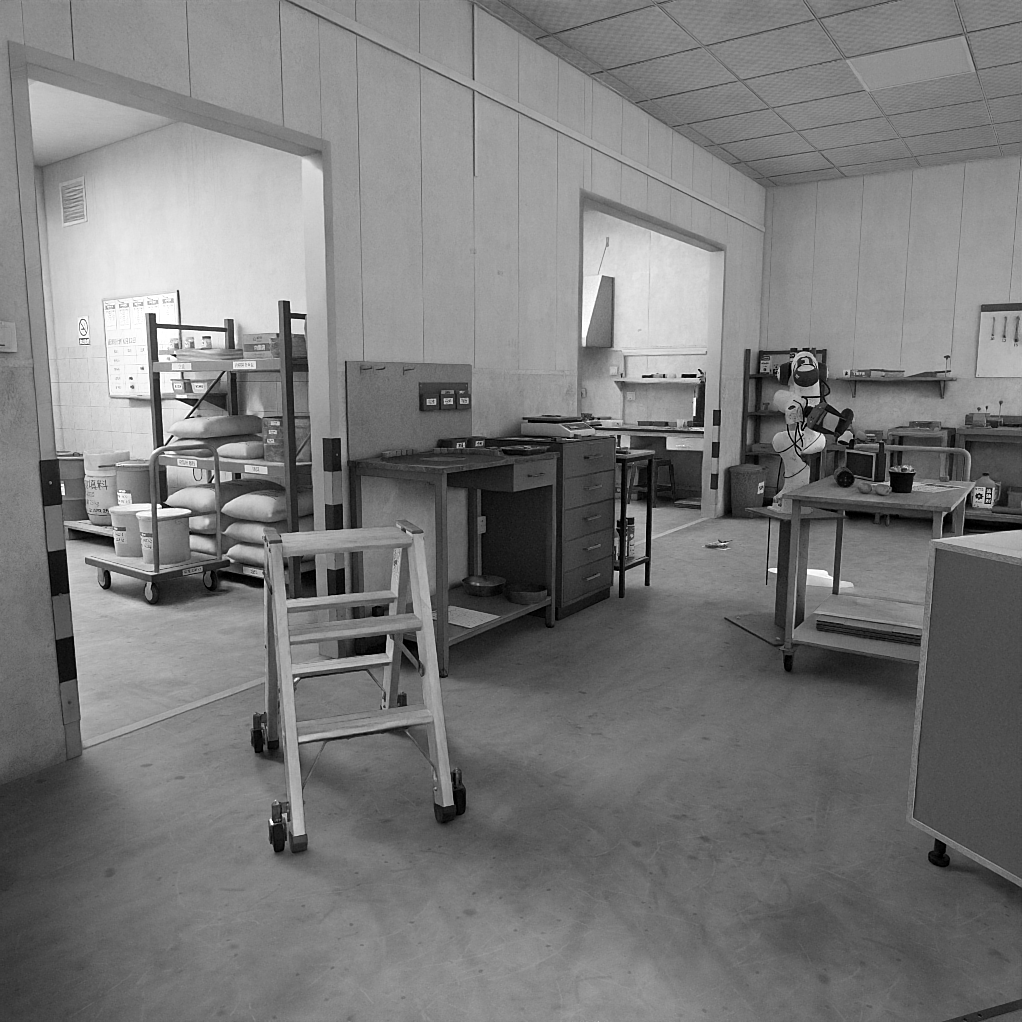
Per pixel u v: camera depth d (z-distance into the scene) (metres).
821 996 1.554
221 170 5.351
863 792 2.339
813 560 5.419
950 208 6.647
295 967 1.635
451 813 2.138
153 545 4.224
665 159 5.691
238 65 2.825
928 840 2.088
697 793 2.338
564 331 4.773
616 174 5.127
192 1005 1.532
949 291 6.727
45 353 2.376
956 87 4.902
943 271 6.735
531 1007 1.531
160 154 5.718
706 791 2.349
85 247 6.439
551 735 2.727
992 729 1.776
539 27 4.101
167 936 1.725
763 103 5.206
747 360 7.364
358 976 1.611
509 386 4.358
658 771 2.472
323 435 3.355
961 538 1.913
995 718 1.768
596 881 1.923
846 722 2.825
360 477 3.434
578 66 4.613
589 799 2.306
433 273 3.772
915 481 3.602
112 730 2.758
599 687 3.158
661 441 8.408
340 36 3.190
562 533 3.964
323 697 3.057
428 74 3.625
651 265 8.232
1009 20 3.981
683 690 3.126
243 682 3.208
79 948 1.685
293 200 4.988
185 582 4.821
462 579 3.993
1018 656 1.711
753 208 7.257
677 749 2.621
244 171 5.219
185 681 3.217
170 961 1.650
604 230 8.487
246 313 5.379
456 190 3.855
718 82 4.854
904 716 2.873
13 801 2.283
